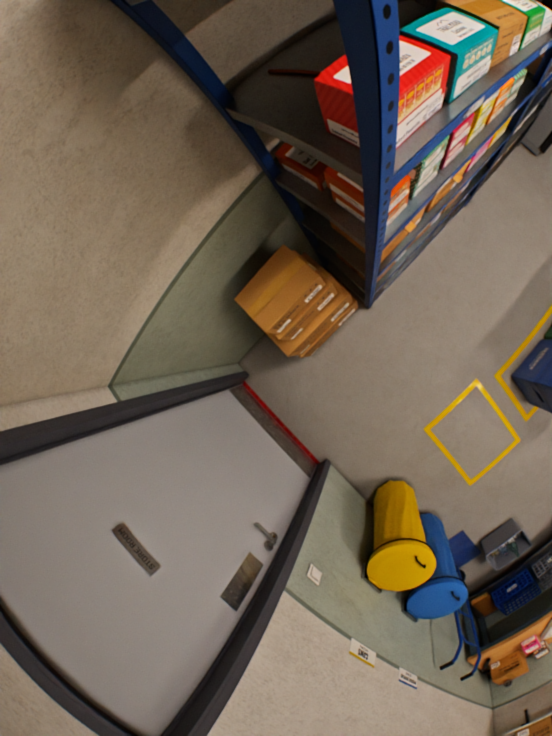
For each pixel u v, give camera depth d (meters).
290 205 0.910
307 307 1.131
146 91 0.303
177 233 0.707
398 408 1.828
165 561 0.739
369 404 1.899
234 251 0.989
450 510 1.725
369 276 0.943
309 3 0.231
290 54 0.344
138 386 1.182
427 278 1.663
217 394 1.826
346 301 1.370
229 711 0.340
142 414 1.171
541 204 1.204
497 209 1.378
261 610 0.712
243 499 1.247
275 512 1.325
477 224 1.464
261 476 1.488
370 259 0.736
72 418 0.785
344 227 0.682
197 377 1.625
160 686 0.365
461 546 1.686
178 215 0.653
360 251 1.001
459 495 1.695
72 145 0.300
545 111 0.658
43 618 0.333
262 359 2.148
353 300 1.548
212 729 0.268
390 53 0.110
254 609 0.744
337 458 2.018
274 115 0.381
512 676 0.565
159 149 0.443
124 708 0.251
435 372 1.712
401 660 0.762
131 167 0.435
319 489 1.611
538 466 1.429
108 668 0.333
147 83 0.288
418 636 0.969
